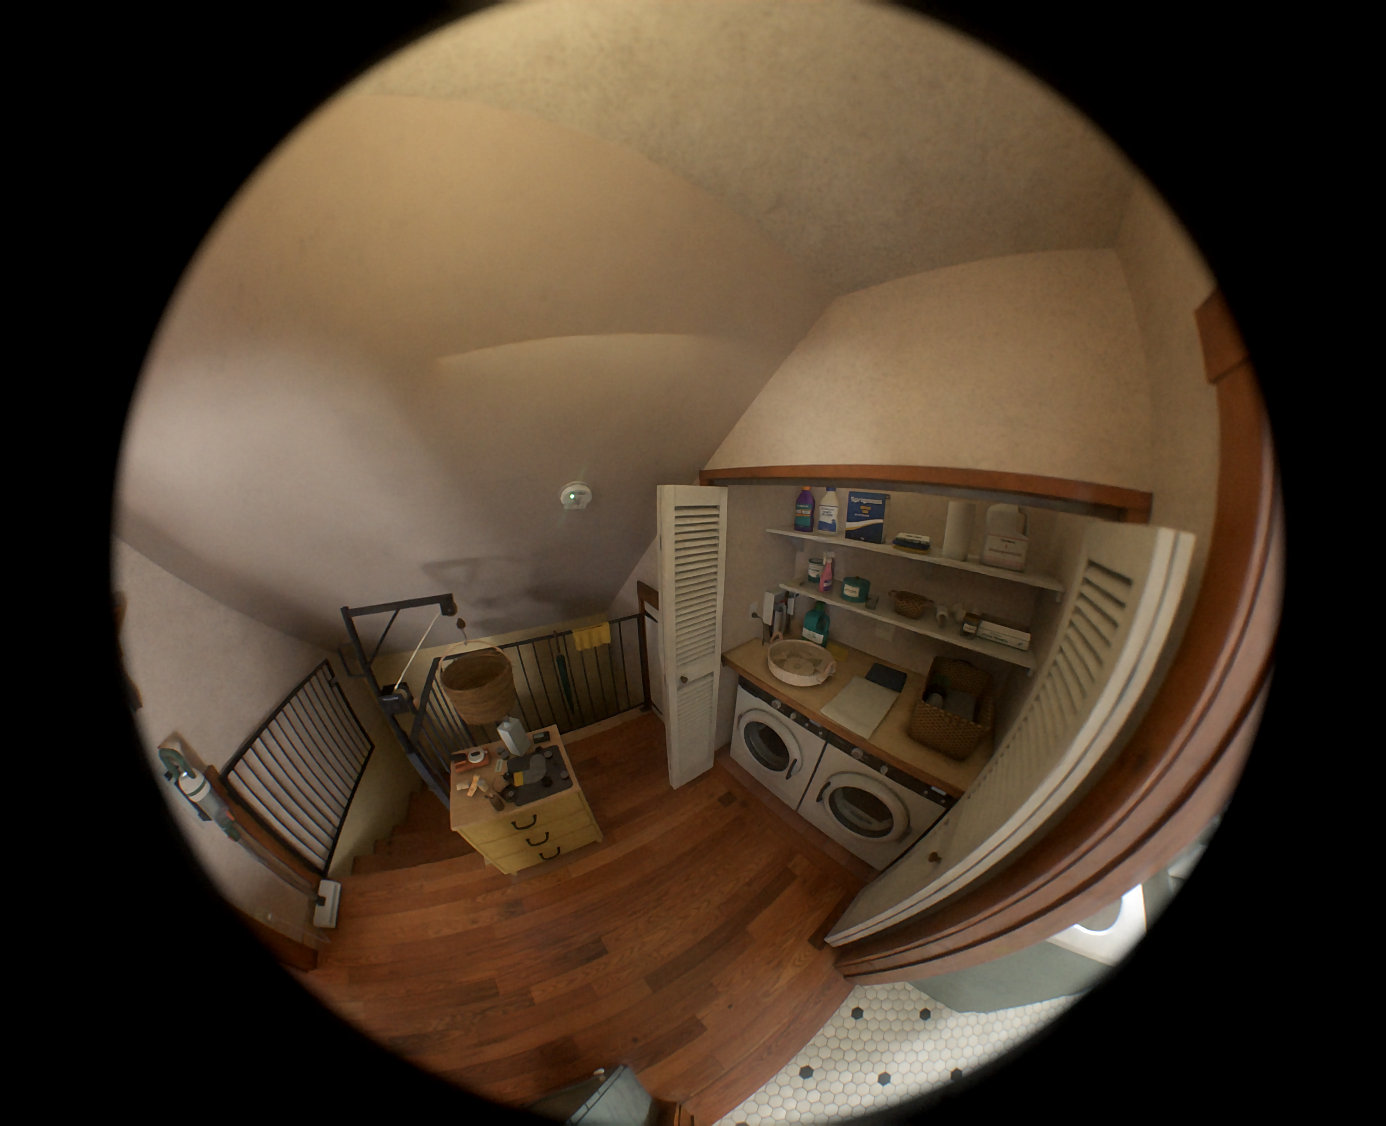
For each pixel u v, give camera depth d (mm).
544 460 809
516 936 413
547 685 2477
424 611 1228
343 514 495
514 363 493
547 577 1558
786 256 455
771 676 1290
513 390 553
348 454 390
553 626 2446
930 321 421
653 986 329
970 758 606
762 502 1481
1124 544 140
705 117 128
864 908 463
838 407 690
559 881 738
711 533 1167
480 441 626
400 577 890
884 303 492
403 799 1152
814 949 444
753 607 1599
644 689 2074
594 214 279
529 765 891
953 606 981
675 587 1117
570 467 892
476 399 517
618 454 938
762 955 456
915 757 696
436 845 750
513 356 477
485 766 824
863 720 922
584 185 222
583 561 1571
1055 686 272
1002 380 338
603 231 316
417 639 1491
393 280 197
